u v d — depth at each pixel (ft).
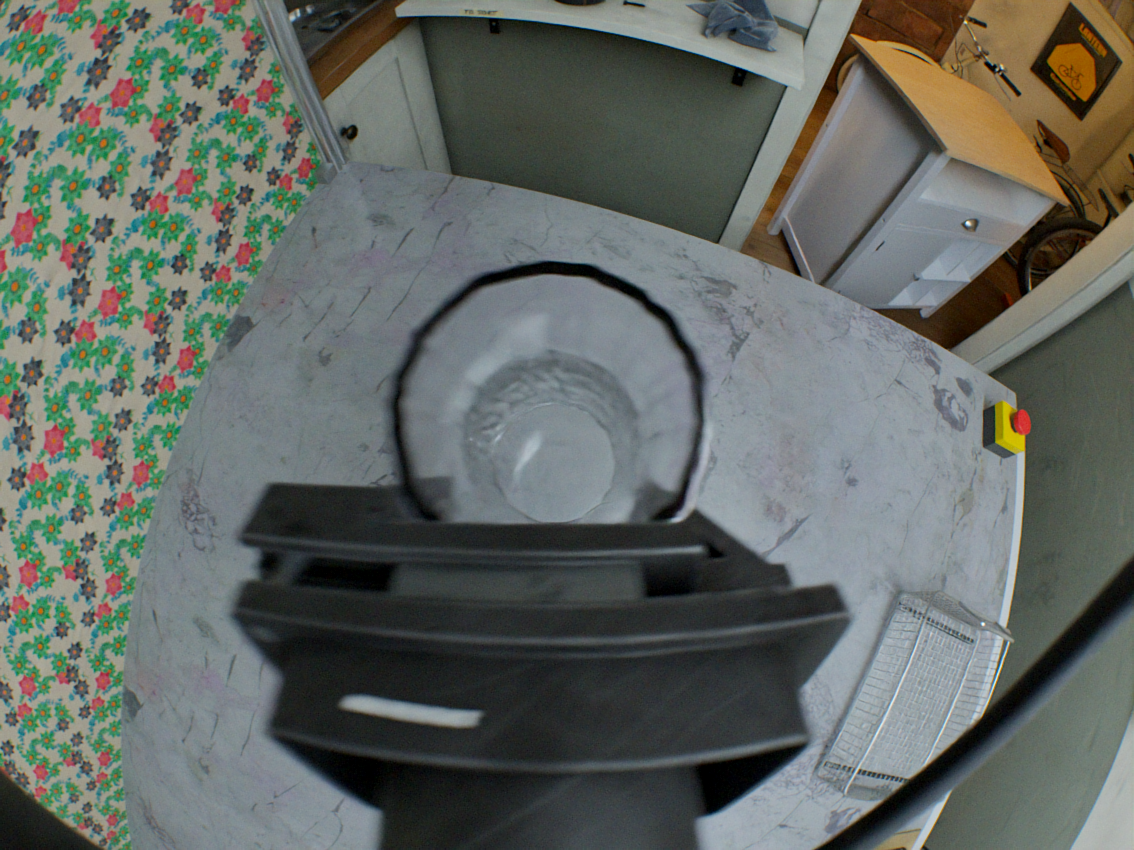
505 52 2.851
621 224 2.144
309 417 1.852
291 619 0.206
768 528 1.769
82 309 1.043
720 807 0.266
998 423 1.780
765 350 1.980
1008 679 2.281
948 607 1.530
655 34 1.841
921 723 1.501
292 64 1.471
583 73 2.893
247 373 1.903
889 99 2.664
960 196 2.900
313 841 1.310
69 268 0.912
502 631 0.213
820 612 0.216
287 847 1.277
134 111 0.882
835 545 1.751
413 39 2.711
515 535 0.265
